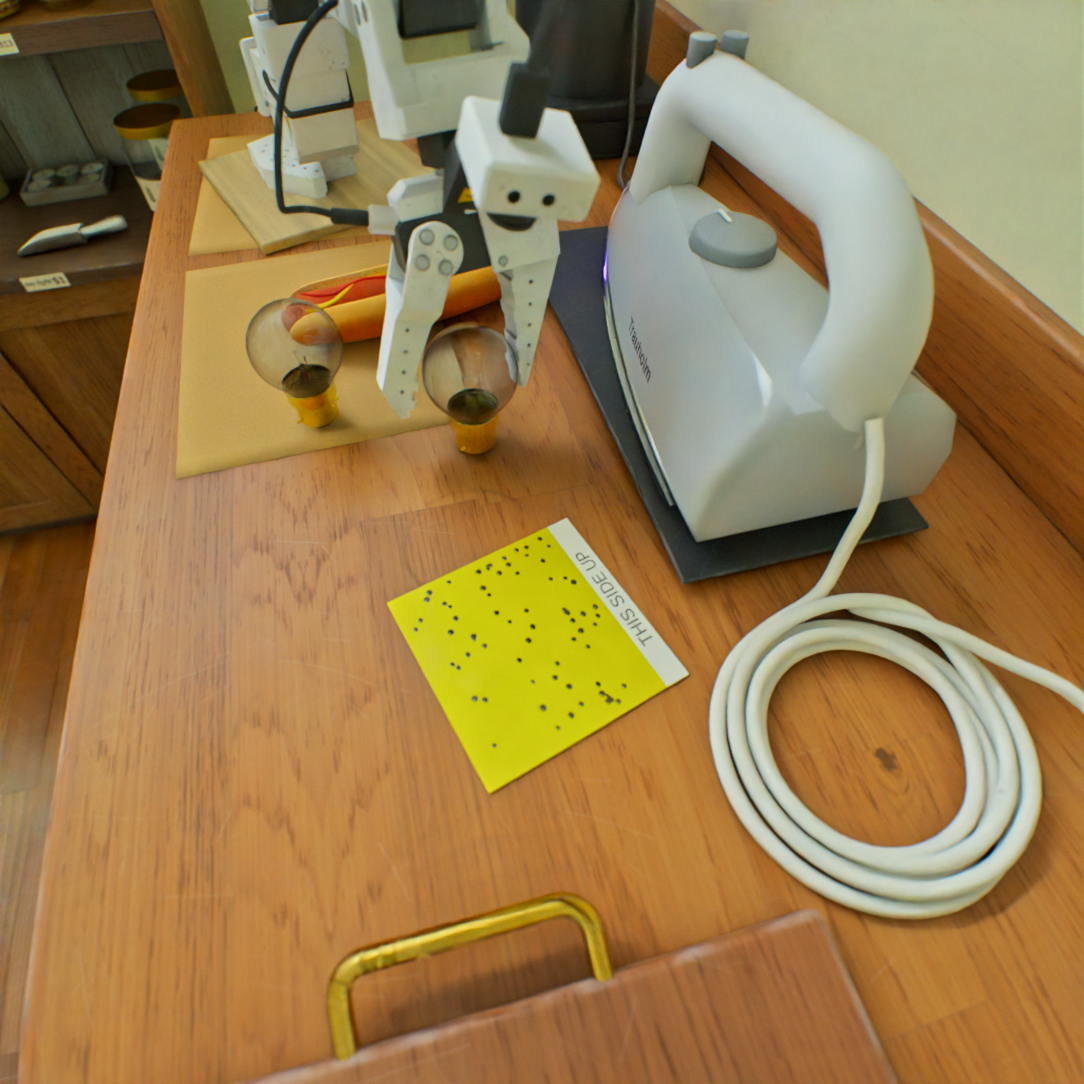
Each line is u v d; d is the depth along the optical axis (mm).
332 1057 180
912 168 363
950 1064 188
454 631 271
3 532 1370
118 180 1080
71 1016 191
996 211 319
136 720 247
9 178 1083
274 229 445
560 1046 179
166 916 208
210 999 195
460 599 280
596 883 217
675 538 291
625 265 349
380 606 279
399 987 198
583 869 219
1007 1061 188
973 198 330
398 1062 177
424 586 284
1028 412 309
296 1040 190
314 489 317
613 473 326
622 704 253
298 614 276
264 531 302
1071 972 201
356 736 245
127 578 285
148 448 332
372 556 294
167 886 214
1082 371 280
